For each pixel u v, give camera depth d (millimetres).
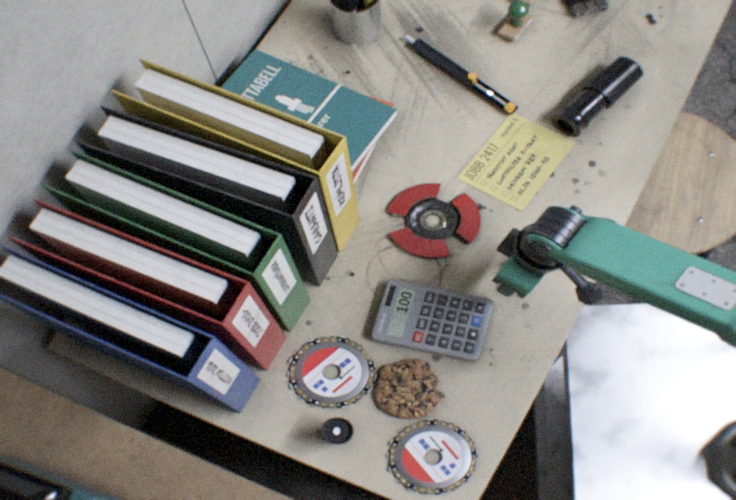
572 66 1410
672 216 1601
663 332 1455
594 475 1381
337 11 1353
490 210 1331
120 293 1079
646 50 1416
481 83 1396
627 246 984
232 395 1152
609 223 1005
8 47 901
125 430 1091
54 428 1095
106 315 985
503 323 1273
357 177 1353
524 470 1923
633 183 1338
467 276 1298
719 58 2252
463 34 1437
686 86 1392
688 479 1372
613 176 1343
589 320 1467
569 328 1267
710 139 1650
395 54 1428
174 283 994
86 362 1275
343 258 1315
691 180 1624
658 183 1625
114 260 1006
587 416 1414
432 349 1248
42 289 998
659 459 1385
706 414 1406
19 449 1087
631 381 1430
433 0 1462
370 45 1436
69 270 1070
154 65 1080
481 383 1245
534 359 1254
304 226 1065
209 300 993
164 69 1078
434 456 1213
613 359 1443
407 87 1407
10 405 1106
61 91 1034
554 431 1802
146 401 1863
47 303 1120
